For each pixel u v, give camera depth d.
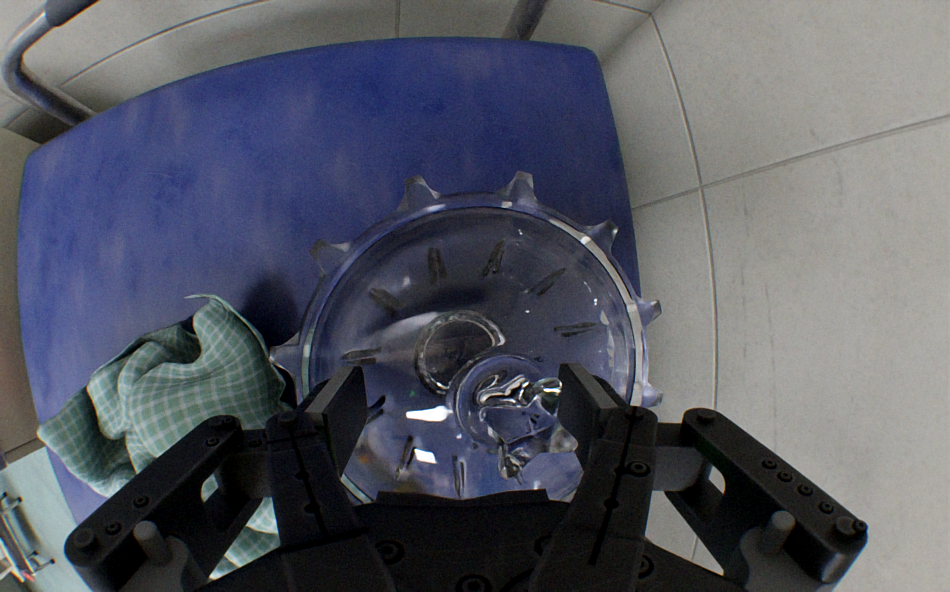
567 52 0.238
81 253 0.167
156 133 0.180
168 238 0.186
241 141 0.195
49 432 0.100
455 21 0.397
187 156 0.187
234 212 0.196
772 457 0.054
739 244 0.333
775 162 0.264
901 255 0.143
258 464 0.071
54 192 0.156
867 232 0.175
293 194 0.203
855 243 0.190
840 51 0.148
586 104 0.241
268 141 0.199
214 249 0.193
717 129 0.330
